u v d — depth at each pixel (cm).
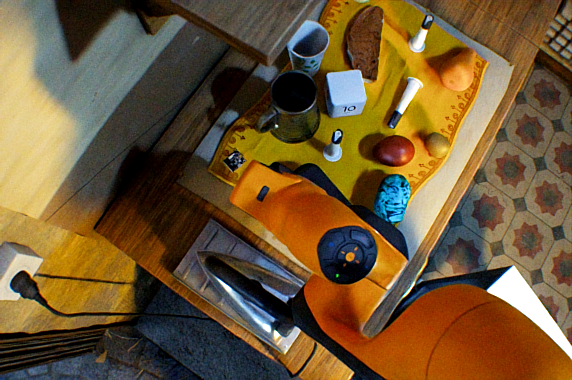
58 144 65.4
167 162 94.5
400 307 151.2
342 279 54.6
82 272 99.2
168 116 94.3
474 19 101.3
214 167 93.0
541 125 185.1
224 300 87.8
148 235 91.7
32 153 60.8
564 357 32.2
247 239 91.6
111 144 80.0
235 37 36.5
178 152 94.9
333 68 97.2
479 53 98.7
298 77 85.8
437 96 96.1
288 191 63.2
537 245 175.4
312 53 96.3
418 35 93.9
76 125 66.9
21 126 55.5
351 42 96.7
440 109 95.6
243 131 94.4
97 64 62.8
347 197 92.0
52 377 165.6
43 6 46.8
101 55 62.4
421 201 92.1
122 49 66.1
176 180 93.8
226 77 98.0
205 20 36.9
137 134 86.7
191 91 97.0
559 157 182.4
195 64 90.9
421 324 42.0
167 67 81.7
